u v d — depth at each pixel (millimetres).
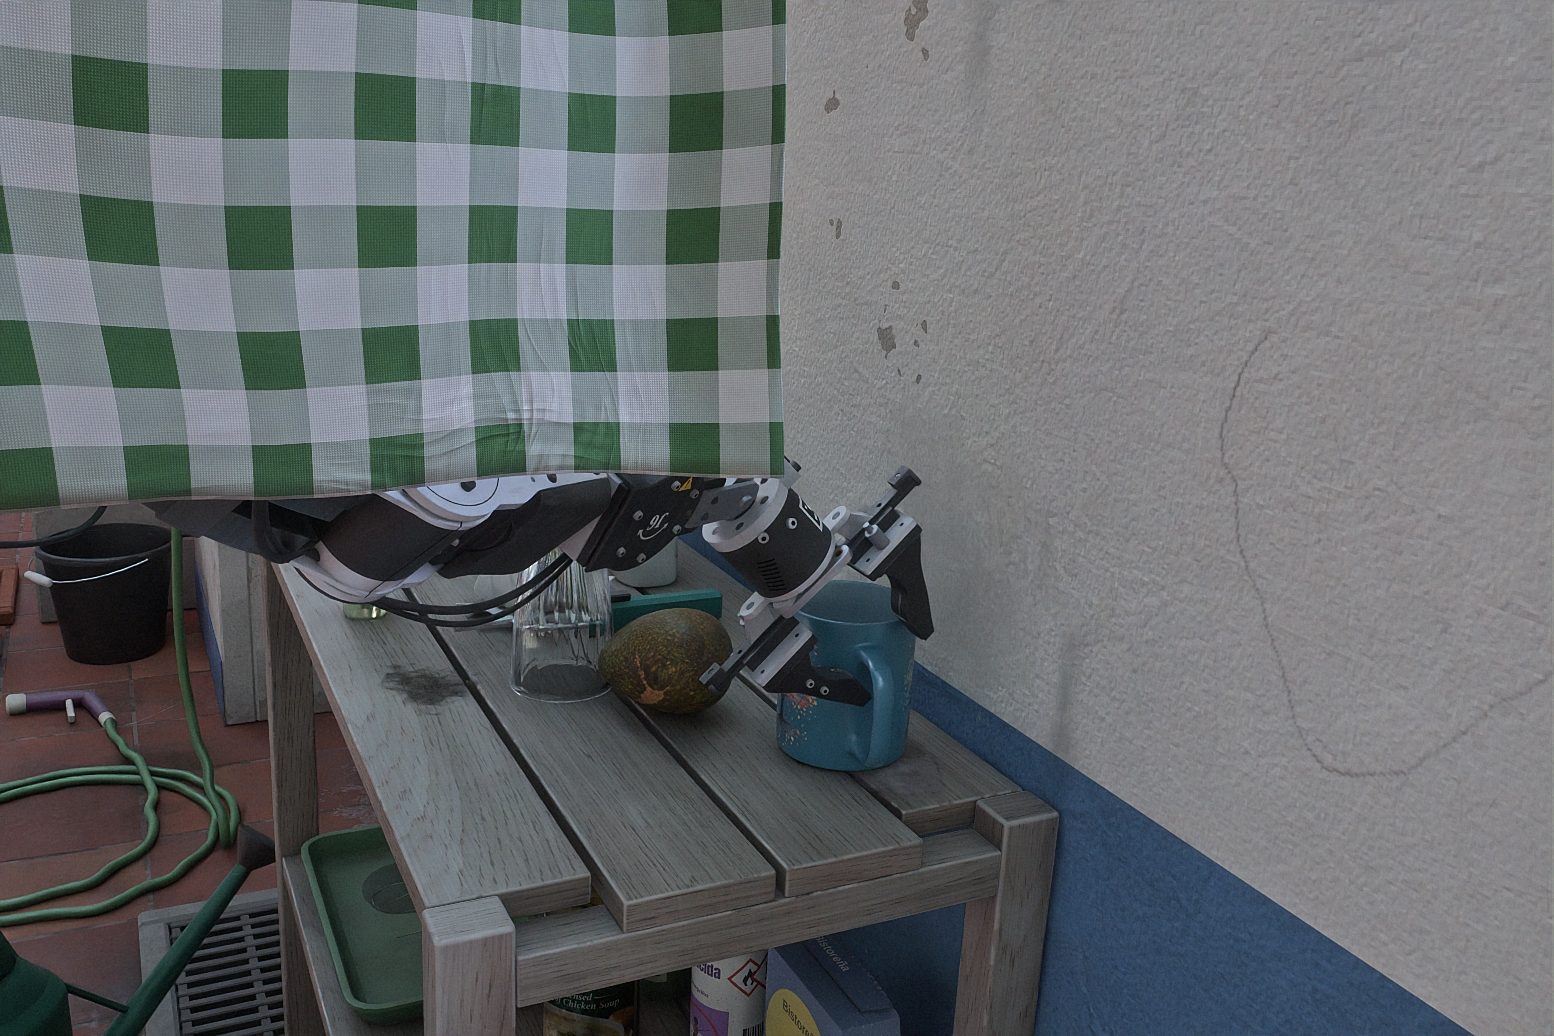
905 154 939
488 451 441
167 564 3073
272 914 2068
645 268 454
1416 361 586
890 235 964
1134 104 731
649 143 445
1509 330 547
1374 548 613
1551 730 543
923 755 895
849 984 932
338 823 2405
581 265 442
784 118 436
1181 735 735
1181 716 734
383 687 957
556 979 700
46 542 801
